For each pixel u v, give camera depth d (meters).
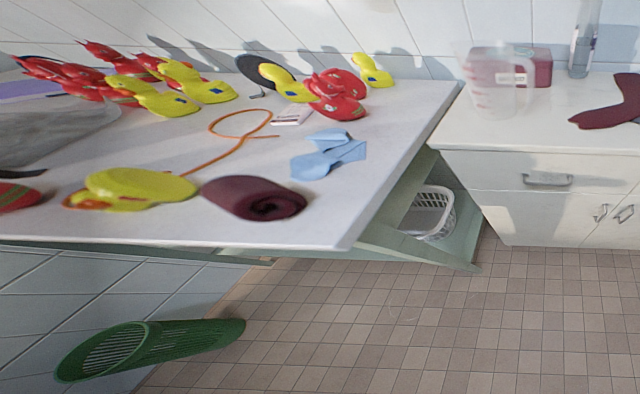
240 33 0.477
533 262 1.071
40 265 0.591
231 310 0.904
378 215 0.363
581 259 1.087
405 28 0.457
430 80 0.550
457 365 0.802
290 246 0.246
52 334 0.611
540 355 0.827
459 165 0.377
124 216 0.265
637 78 0.470
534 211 0.584
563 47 0.482
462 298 0.955
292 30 0.468
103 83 0.388
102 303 0.678
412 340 0.849
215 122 0.399
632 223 0.656
